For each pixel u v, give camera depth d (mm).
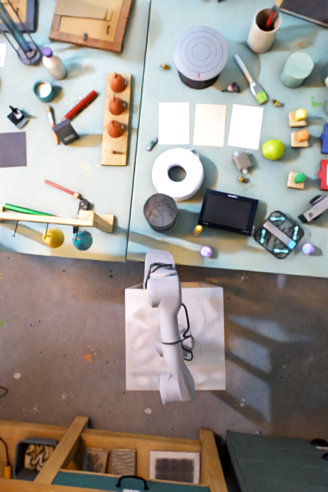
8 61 1386
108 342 2136
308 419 2087
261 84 1314
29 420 2121
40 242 1344
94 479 1502
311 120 1303
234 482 1766
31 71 1382
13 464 1905
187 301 1313
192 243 1287
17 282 2167
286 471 1654
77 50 1383
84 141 1362
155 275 875
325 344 2109
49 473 1516
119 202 1346
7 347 2147
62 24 1372
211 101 1314
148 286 807
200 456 1887
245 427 2092
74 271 2164
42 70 1381
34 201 1354
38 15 1394
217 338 1303
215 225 1257
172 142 1307
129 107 1352
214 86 1317
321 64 1313
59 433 1909
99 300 2151
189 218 1292
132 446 1897
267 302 2129
